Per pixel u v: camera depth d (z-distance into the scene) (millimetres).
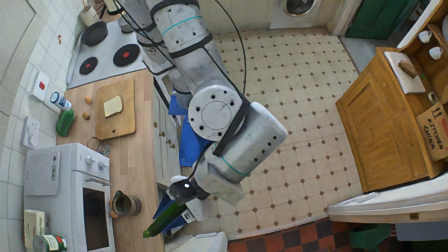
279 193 1657
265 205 1623
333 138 1826
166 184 1149
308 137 1840
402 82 1024
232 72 2141
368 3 1777
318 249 1441
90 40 1195
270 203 1627
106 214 726
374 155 1437
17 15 400
